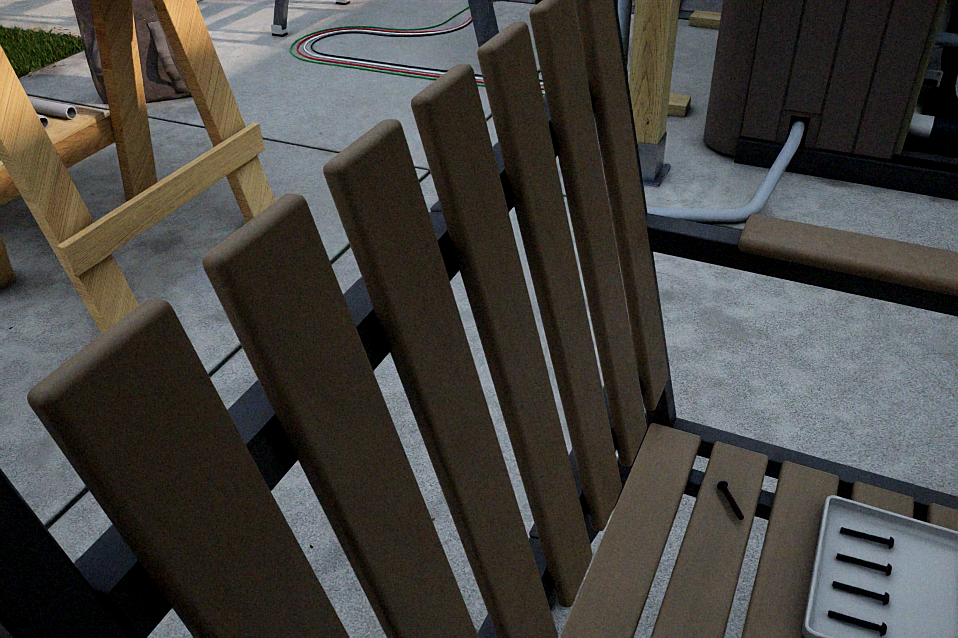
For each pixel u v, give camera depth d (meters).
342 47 3.062
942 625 0.621
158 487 0.249
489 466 0.445
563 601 0.567
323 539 1.238
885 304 1.655
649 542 0.699
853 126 1.996
